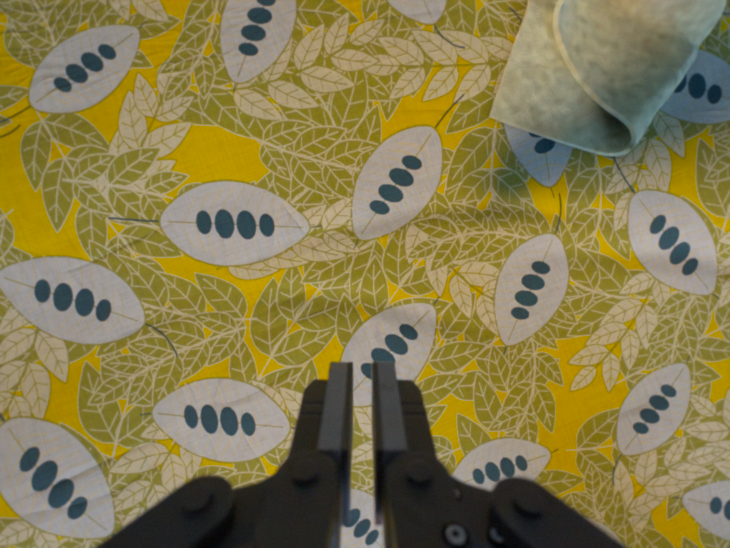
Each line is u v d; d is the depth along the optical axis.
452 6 0.240
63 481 0.223
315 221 0.240
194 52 0.230
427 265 0.246
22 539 0.226
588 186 0.251
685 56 0.242
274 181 0.237
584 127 0.247
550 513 0.063
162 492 0.234
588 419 0.256
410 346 0.245
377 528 0.249
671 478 0.262
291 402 0.236
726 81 0.255
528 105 0.244
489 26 0.242
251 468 0.238
